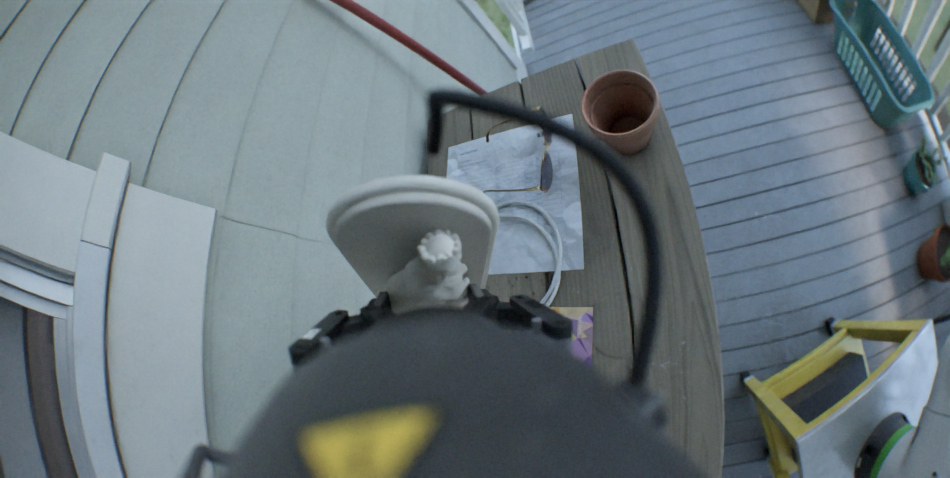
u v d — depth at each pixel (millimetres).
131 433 154
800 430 320
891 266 522
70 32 126
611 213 436
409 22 757
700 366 324
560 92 526
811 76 813
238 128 352
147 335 208
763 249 865
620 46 481
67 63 134
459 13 1064
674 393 332
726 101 1026
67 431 96
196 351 249
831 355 516
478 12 1193
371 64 603
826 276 706
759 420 721
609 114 438
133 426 159
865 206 636
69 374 124
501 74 1284
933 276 305
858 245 640
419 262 195
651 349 74
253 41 379
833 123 748
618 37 1347
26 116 90
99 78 182
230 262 322
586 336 413
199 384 241
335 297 439
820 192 765
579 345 415
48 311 128
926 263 352
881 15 399
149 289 222
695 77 1113
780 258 823
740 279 892
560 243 461
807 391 500
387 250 206
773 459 530
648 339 74
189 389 229
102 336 155
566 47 1496
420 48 647
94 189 170
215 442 241
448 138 642
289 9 445
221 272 310
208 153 314
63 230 141
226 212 329
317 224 442
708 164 1033
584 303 427
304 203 431
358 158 532
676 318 356
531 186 514
